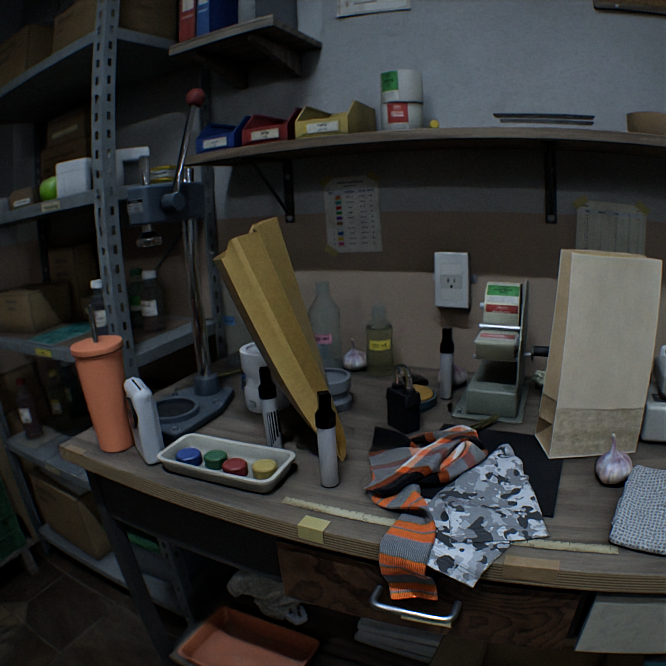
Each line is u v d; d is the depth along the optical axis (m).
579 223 0.898
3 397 1.565
